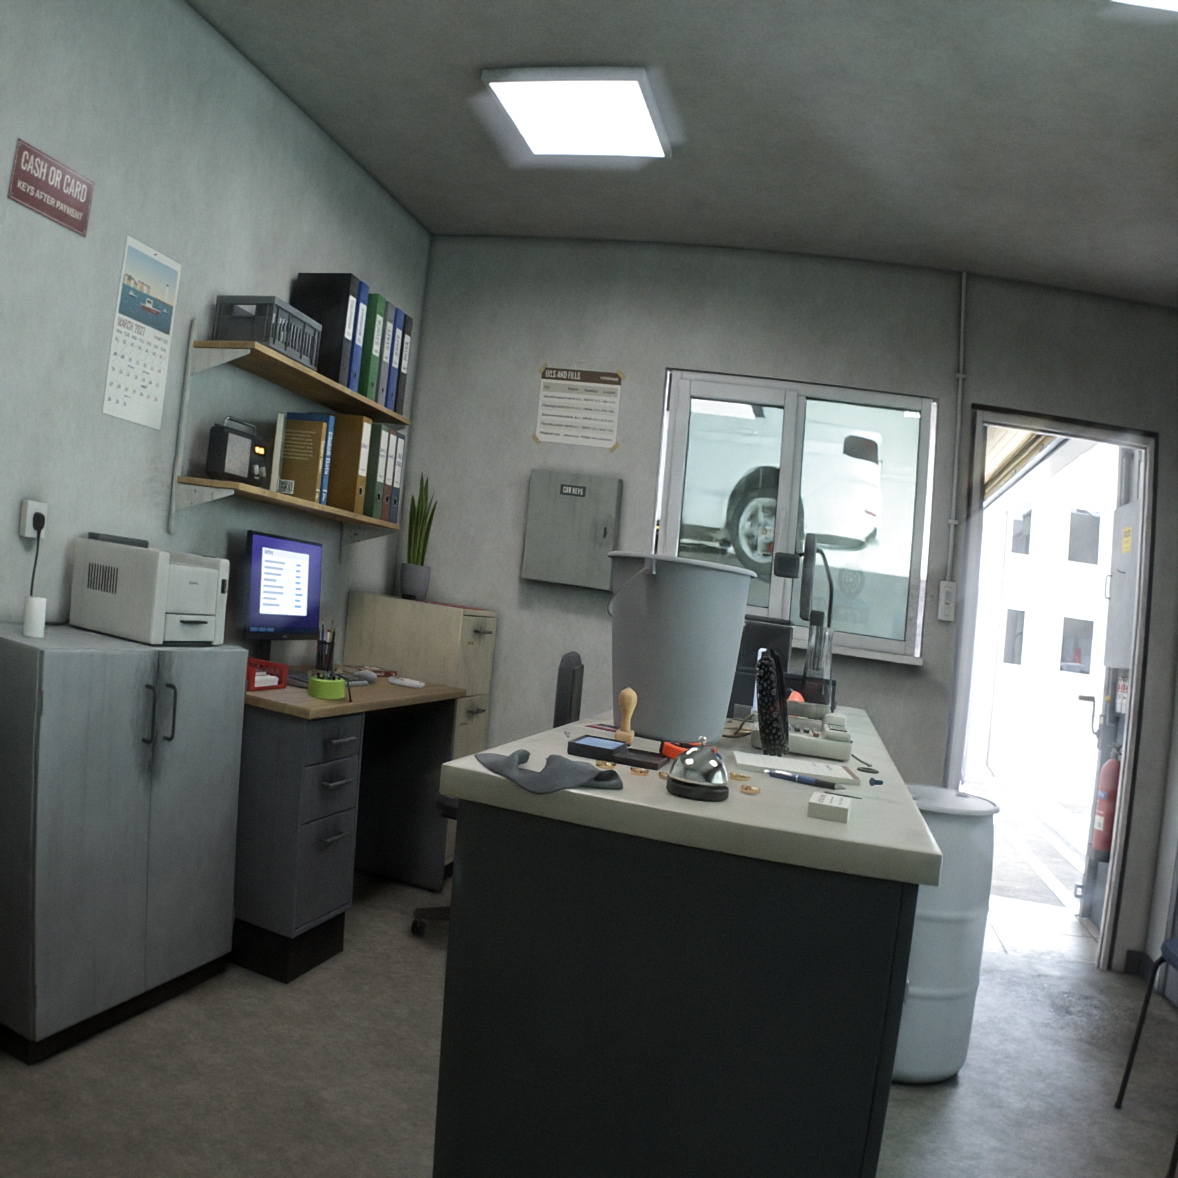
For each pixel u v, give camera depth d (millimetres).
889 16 2523
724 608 1742
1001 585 10441
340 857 3230
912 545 4360
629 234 4617
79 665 2172
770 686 1673
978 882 2814
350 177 4095
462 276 4934
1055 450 6761
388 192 4448
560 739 1590
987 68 2644
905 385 4347
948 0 2376
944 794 3084
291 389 3761
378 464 4029
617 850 1162
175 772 2591
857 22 2591
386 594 4867
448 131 3742
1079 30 2323
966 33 2502
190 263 3088
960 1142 2435
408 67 3250
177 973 2623
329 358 3672
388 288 4575
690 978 1133
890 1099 2700
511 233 4822
